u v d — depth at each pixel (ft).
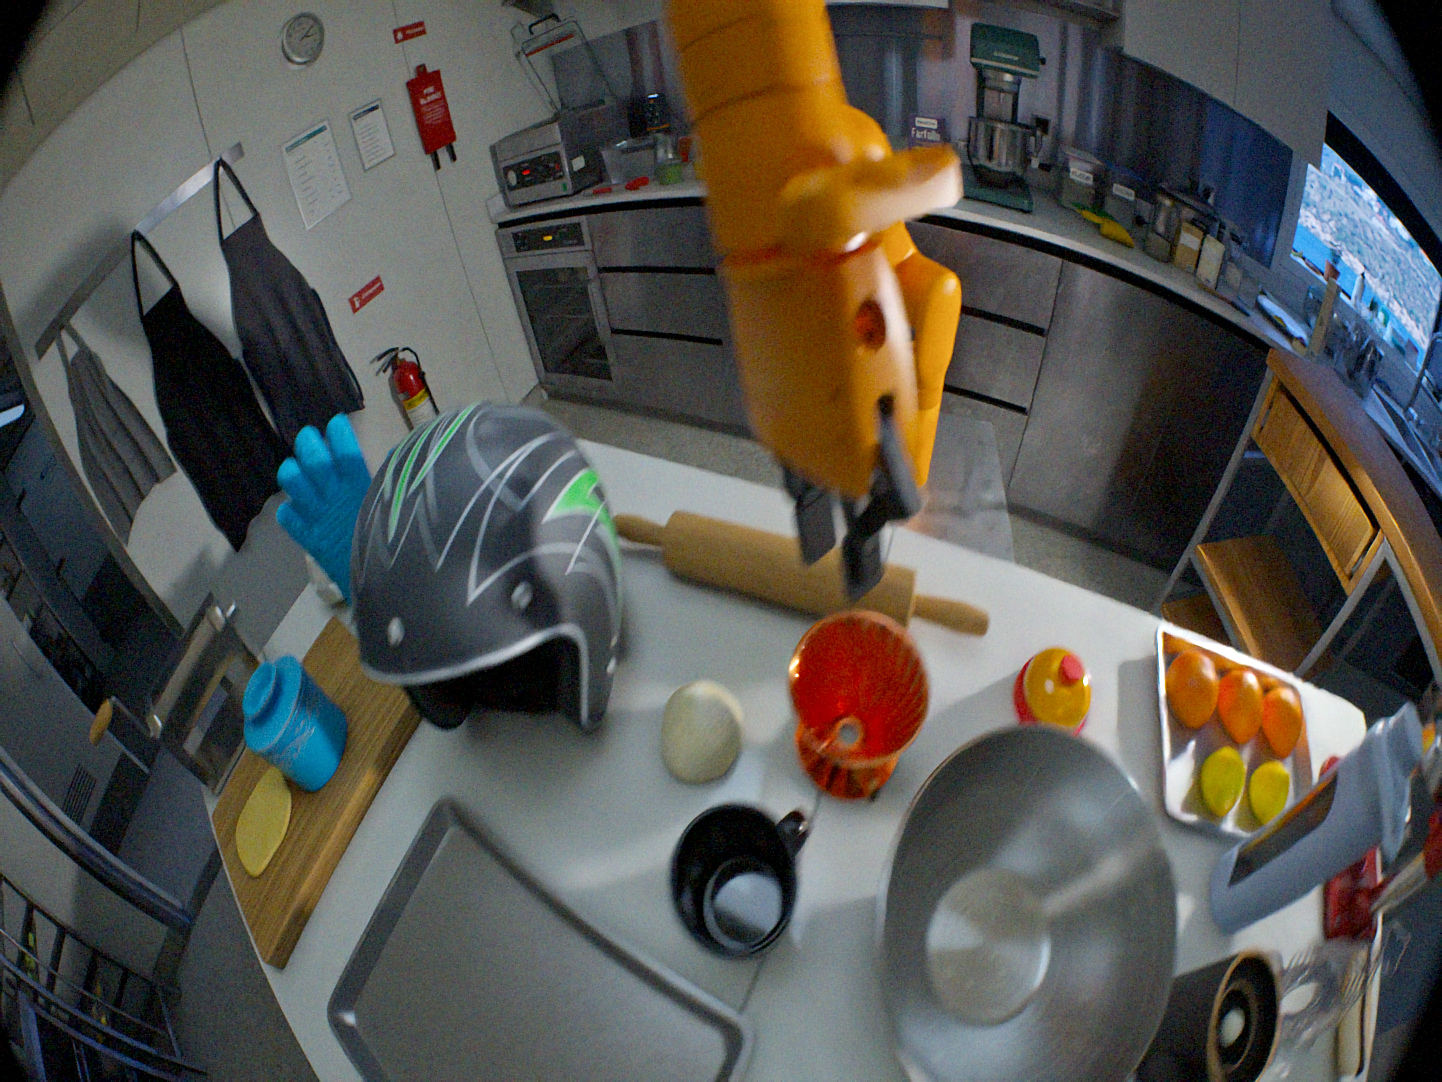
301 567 4.843
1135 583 4.511
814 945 1.070
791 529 1.920
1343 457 1.154
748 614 1.712
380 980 1.043
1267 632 2.215
